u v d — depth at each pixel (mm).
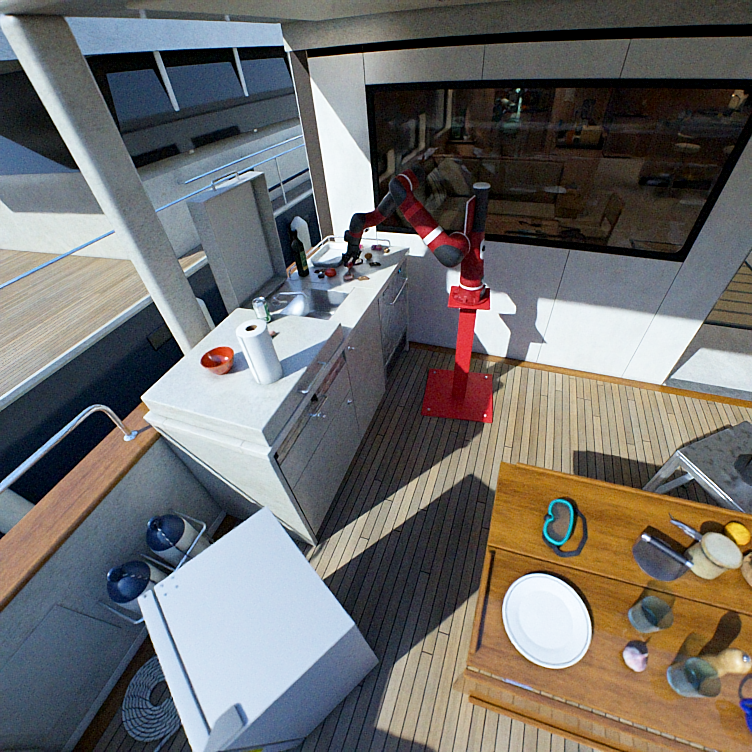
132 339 2985
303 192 5084
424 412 2545
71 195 3444
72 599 1258
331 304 2119
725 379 2622
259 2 1100
